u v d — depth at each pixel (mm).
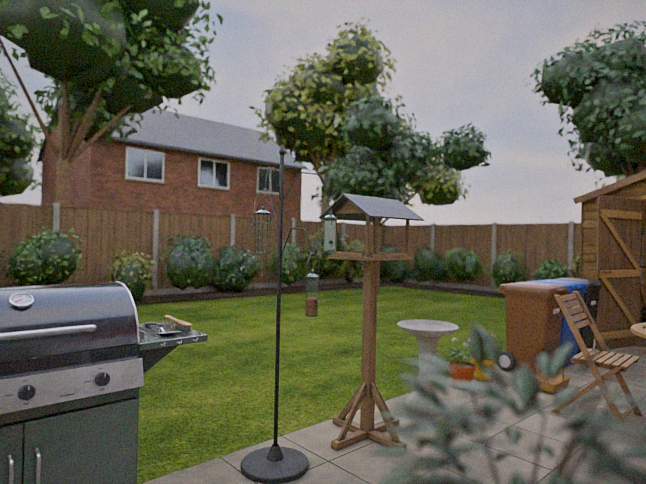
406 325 3690
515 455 2791
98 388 1640
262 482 2407
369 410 2985
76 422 1614
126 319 1764
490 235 12236
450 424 494
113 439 1699
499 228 12064
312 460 2669
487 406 645
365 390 2990
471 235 12643
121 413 1717
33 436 1527
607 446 425
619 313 5718
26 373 1525
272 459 2546
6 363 1488
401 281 14361
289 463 2539
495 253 12101
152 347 1840
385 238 14899
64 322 1625
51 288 1724
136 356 1768
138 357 1833
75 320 1651
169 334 1986
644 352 5613
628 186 6100
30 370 1533
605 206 5570
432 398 531
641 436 3115
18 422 1605
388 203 3048
